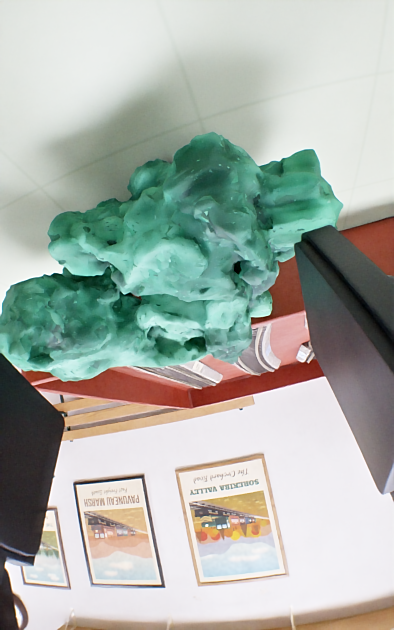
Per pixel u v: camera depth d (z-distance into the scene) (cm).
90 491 201.6
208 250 6.9
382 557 143.3
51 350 8.6
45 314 8.4
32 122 6.6
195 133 8.0
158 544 180.0
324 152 9.3
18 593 191.8
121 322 9.7
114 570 180.8
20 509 5.6
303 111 7.7
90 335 8.9
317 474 168.6
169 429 200.7
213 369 37.0
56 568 190.6
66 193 9.1
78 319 9.0
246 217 5.8
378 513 152.0
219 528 173.5
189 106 7.2
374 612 132.8
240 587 159.4
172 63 6.0
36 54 5.1
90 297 9.3
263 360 33.1
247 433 186.9
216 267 7.3
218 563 166.9
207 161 5.8
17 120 6.4
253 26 5.4
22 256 11.5
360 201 12.1
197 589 165.1
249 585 158.5
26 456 6.4
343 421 173.2
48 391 18.5
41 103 6.2
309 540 158.2
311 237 5.1
